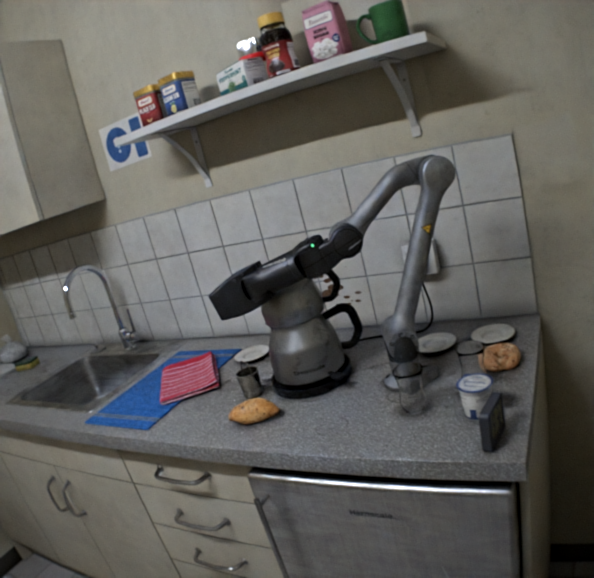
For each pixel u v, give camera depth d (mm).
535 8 997
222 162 1506
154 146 1594
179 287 1754
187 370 1486
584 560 1446
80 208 1849
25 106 1479
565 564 1469
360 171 1325
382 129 1266
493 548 845
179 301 1777
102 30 1518
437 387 1059
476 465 799
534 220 1181
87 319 2055
